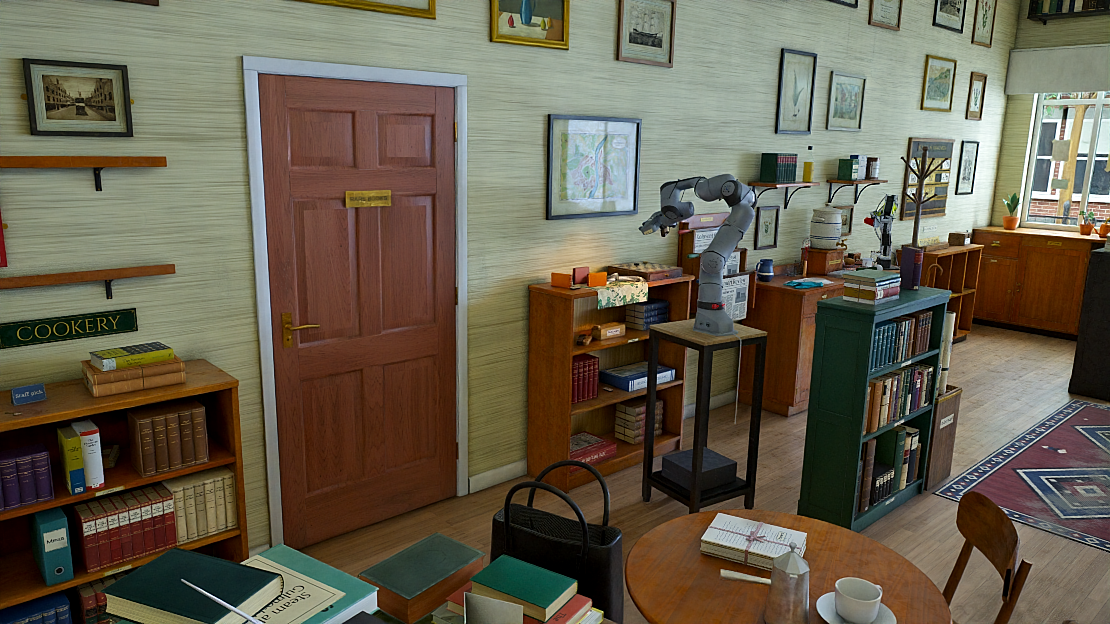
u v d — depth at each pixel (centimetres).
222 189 298.1
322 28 313.7
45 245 262.5
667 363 467.1
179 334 296.4
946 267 696.5
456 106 362.3
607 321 452.8
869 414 362.6
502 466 419.6
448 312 379.2
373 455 364.1
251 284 311.7
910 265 392.9
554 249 419.0
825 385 363.1
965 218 793.3
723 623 173.6
